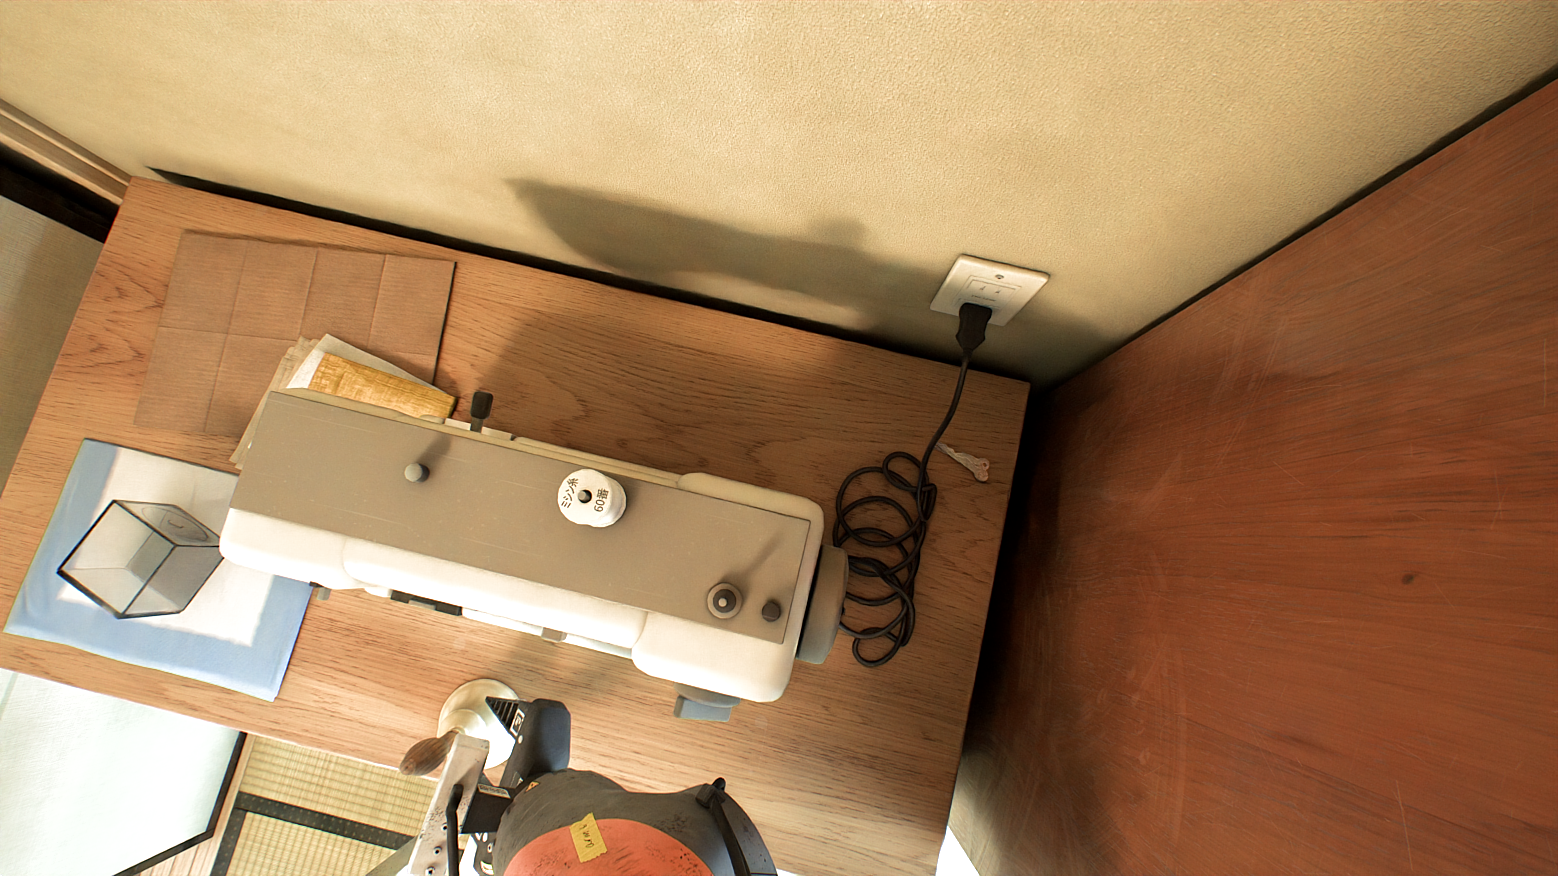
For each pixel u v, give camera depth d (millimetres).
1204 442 490
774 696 500
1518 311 286
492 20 448
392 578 509
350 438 521
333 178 771
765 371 828
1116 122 405
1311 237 427
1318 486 373
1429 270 335
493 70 501
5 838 1005
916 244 603
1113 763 510
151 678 774
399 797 1429
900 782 758
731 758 762
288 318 833
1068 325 690
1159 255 530
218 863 1410
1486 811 254
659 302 841
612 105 508
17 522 800
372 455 519
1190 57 349
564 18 430
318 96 599
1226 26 327
